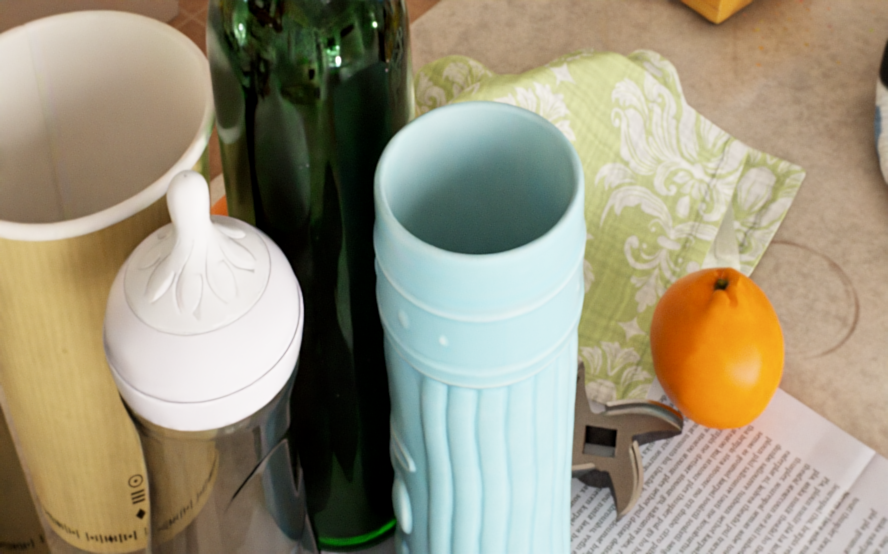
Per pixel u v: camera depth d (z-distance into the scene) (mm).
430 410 529
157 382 497
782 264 747
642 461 666
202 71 596
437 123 543
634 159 760
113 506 627
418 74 814
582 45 873
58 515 640
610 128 760
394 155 531
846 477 656
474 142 551
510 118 543
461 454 534
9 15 2160
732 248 738
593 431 669
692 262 733
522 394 523
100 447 607
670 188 757
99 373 584
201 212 496
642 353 706
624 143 760
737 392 649
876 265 744
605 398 689
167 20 2405
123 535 638
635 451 652
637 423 667
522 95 747
